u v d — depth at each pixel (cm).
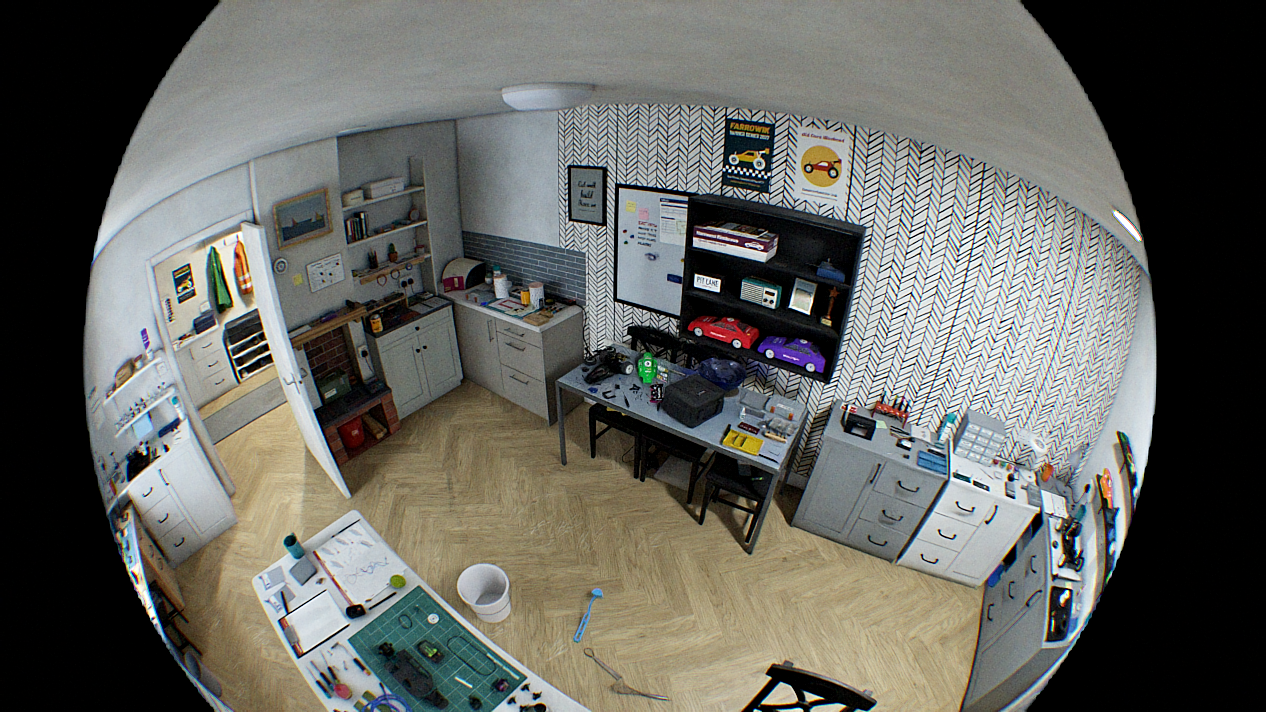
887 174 189.7
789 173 222.5
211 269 338.8
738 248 234.6
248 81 33.9
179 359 302.8
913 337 215.8
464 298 366.1
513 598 223.0
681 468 317.2
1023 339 170.1
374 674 110.4
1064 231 130.1
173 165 61.5
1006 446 194.1
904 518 214.5
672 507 289.6
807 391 271.1
